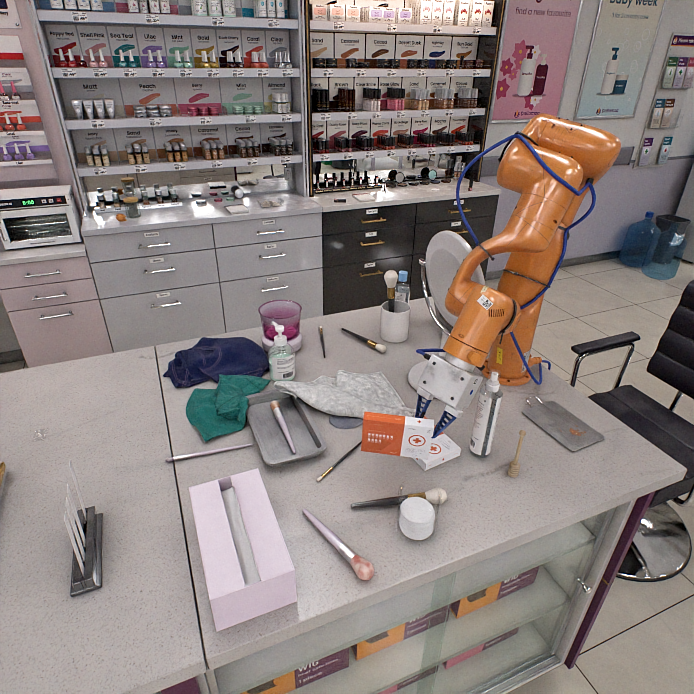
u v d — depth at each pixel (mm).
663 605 1698
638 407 1887
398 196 3029
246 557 736
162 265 2618
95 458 990
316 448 1019
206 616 714
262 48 2671
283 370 1205
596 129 899
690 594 1734
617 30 3503
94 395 1171
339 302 3163
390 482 943
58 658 663
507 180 894
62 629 696
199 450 1013
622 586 1757
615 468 982
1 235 2331
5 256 2345
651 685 1480
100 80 2464
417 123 3216
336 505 893
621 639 1596
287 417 1104
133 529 843
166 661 661
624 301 3824
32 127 2452
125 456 995
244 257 2773
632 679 1494
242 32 2600
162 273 2638
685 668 1523
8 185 2526
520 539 849
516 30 3215
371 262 3113
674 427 1781
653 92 3898
